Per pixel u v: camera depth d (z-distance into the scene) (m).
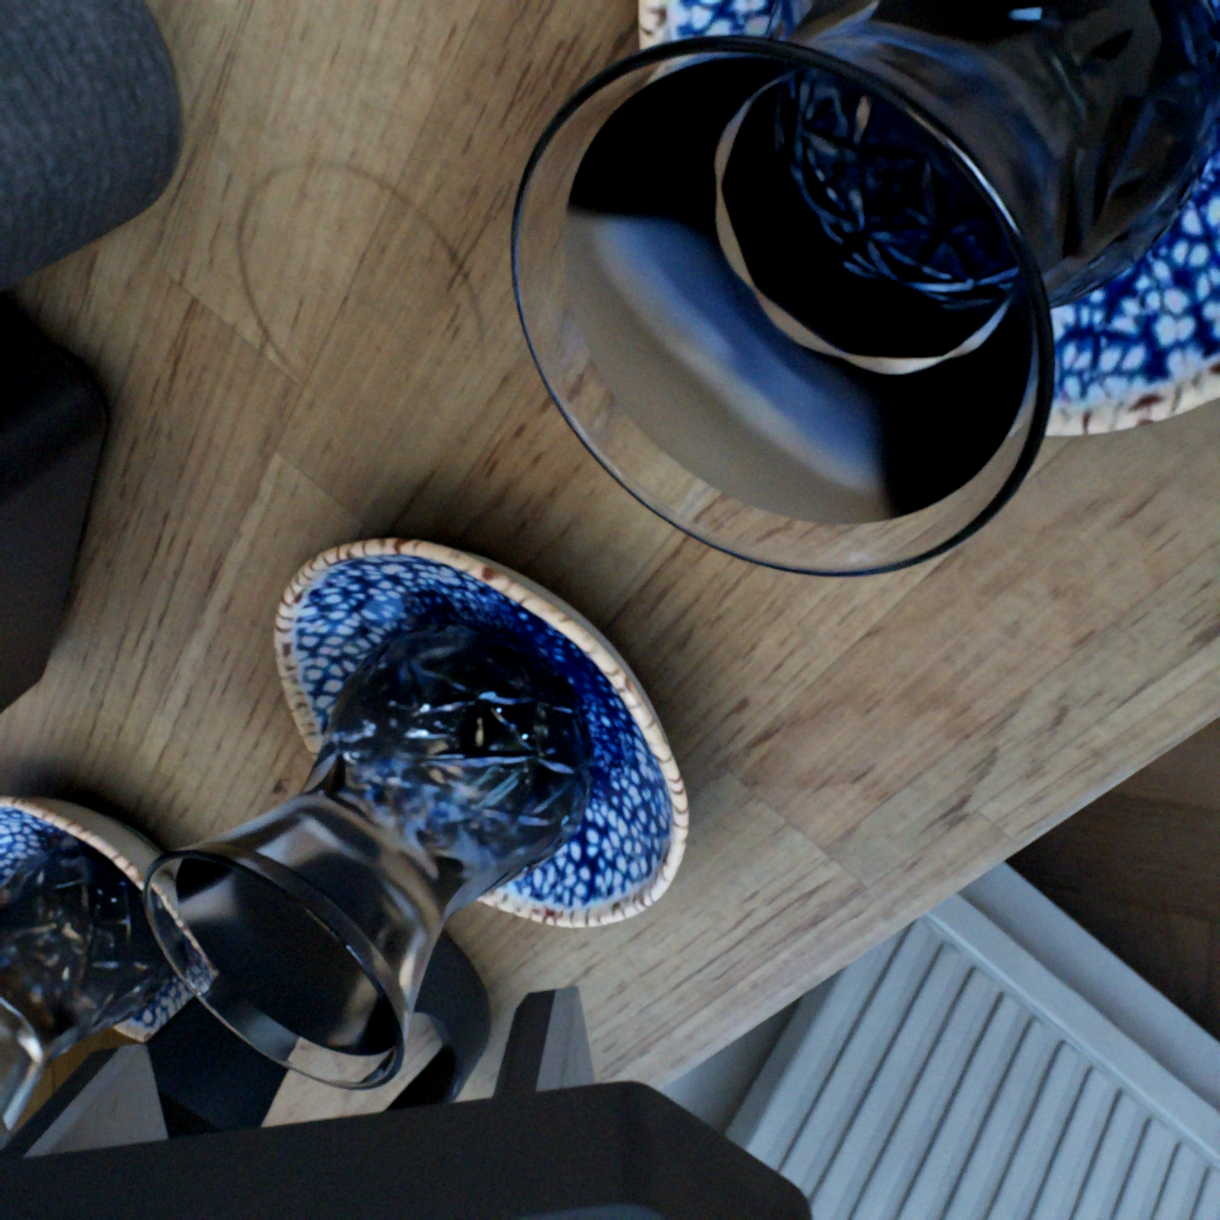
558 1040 0.210
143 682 0.484
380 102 0.315
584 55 0.287
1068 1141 1.404
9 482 0.380
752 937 0.407
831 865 0.376
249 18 0.320
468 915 0.467
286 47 0.319
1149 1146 1.437
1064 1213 1.374
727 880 0.399
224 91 0.334
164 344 0.390
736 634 0.349
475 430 0.354
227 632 0.447
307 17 0.313
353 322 0.354
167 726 0.492
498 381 0.342
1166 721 0.306
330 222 0.340
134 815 0.536
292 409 0.380
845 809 0.363
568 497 0.351
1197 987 1.628
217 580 0.435
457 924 0.473
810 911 0.390
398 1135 0.164
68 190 0.323
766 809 0.377
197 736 0.486
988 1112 1.392
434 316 0.341
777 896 0.393
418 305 0.341
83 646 0.490
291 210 0.344
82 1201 0.161
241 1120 0.502
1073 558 0.295
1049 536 0.295
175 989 0.570
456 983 0.471
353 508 0.389
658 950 0.430
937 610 0.318
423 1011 0.460
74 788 0.546
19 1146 0.202
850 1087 1.344
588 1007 0.463
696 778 0.383
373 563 0.368
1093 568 0.294
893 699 0.337
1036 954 1.615
